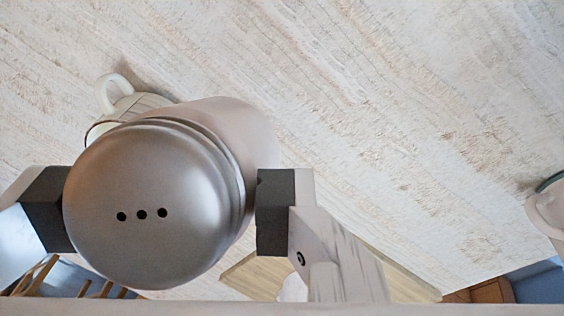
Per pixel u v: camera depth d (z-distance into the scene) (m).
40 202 0.085
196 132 0.082
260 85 0.416
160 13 0.380
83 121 0.502
